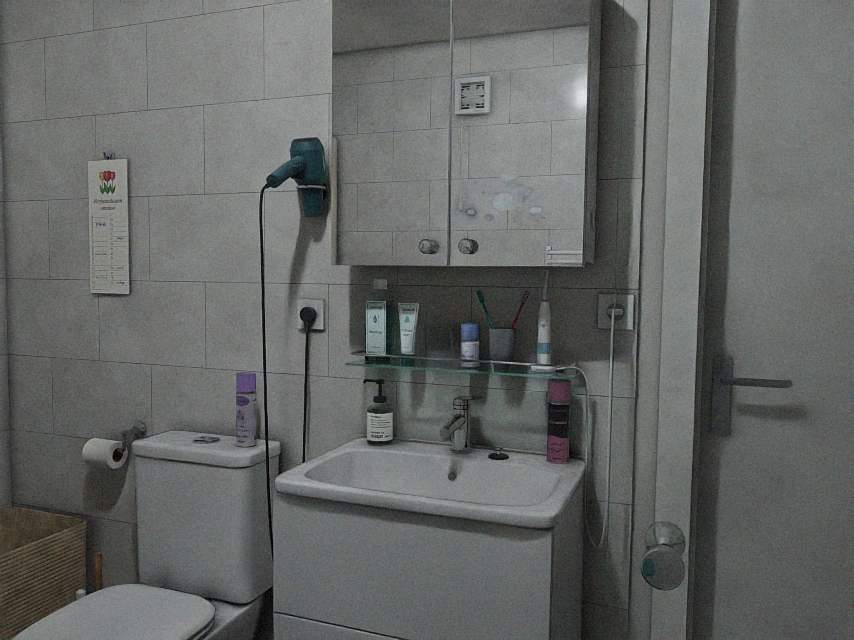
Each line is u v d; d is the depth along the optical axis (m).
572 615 1.540
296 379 1.936
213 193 1.998
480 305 1.735
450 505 1.324
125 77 2.086
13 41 2.237
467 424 1.698
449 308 1.765
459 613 1.341
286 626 1.484
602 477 1.653
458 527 1.332
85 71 2.140
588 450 1.661
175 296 2.067
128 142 2.096
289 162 1.705
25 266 2.275
